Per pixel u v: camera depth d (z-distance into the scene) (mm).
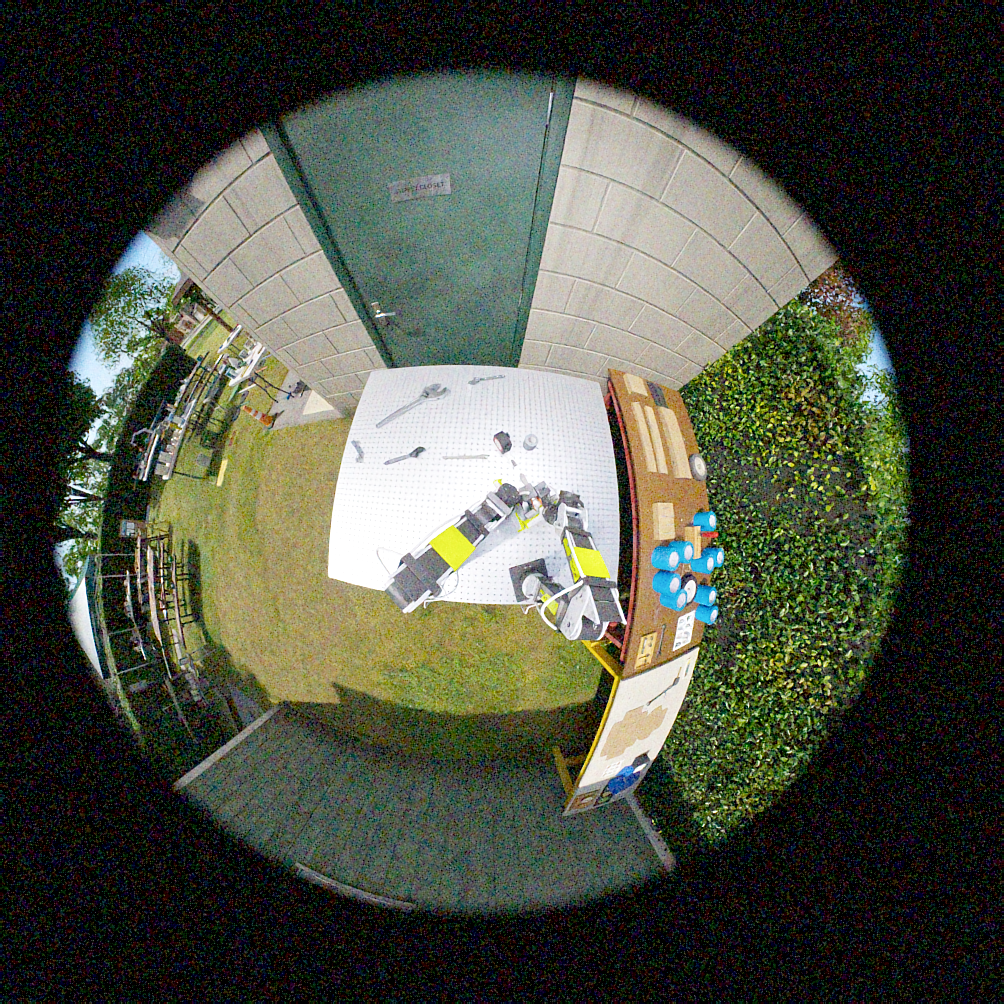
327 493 1533
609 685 1162
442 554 310
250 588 1288
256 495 1504
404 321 767
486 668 1252
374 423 772
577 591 276
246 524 1414
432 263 476
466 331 866
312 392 1763
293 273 327
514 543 680
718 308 321
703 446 853
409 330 832
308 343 736
